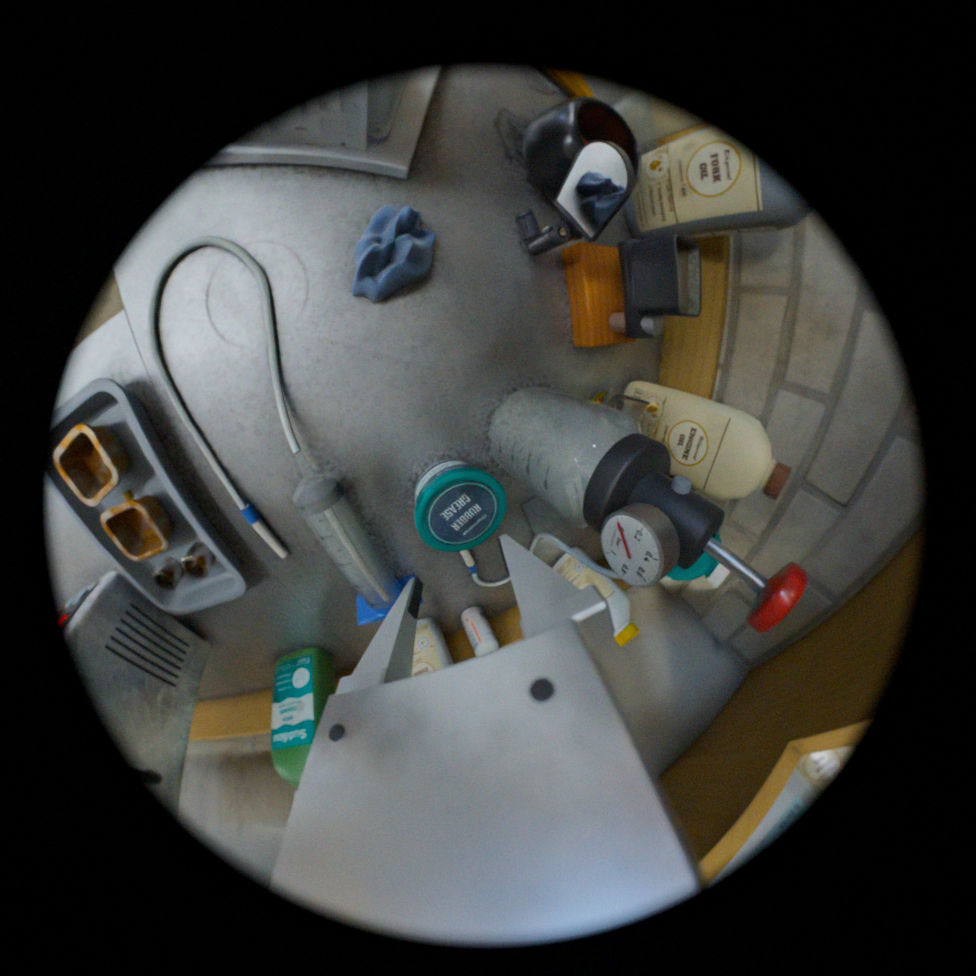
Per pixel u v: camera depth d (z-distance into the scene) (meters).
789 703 0.113
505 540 0.145
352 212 0.101
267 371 0.141
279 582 0.238
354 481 0.224
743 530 0.278
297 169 0.062
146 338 0.071
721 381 0.245
